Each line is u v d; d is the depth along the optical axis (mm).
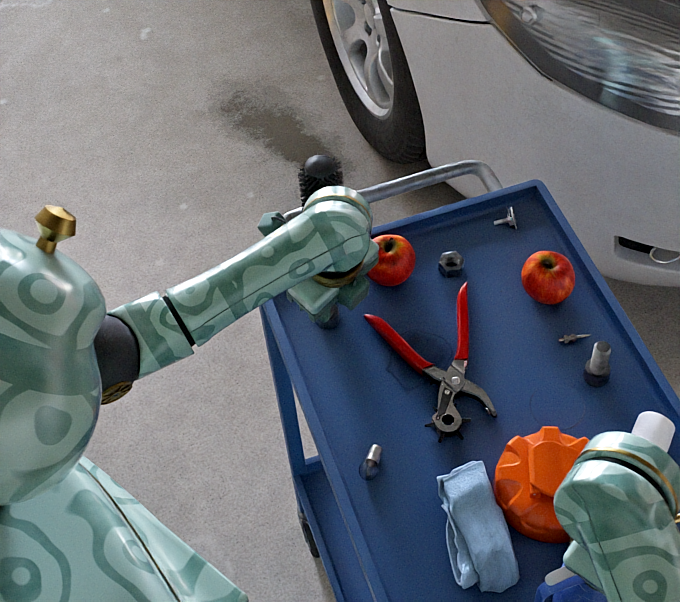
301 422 2261
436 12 1969
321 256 1165
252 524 2132
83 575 634
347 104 2723
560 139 1898
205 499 2170
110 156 2745
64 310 570
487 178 1538
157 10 3073
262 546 2104
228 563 2087
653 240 1968
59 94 2891
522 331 1399
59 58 2976
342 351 1397
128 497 771
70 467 578
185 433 2261
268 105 2821
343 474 1294
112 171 2714
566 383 1350
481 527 1202
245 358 2362
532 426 1317
